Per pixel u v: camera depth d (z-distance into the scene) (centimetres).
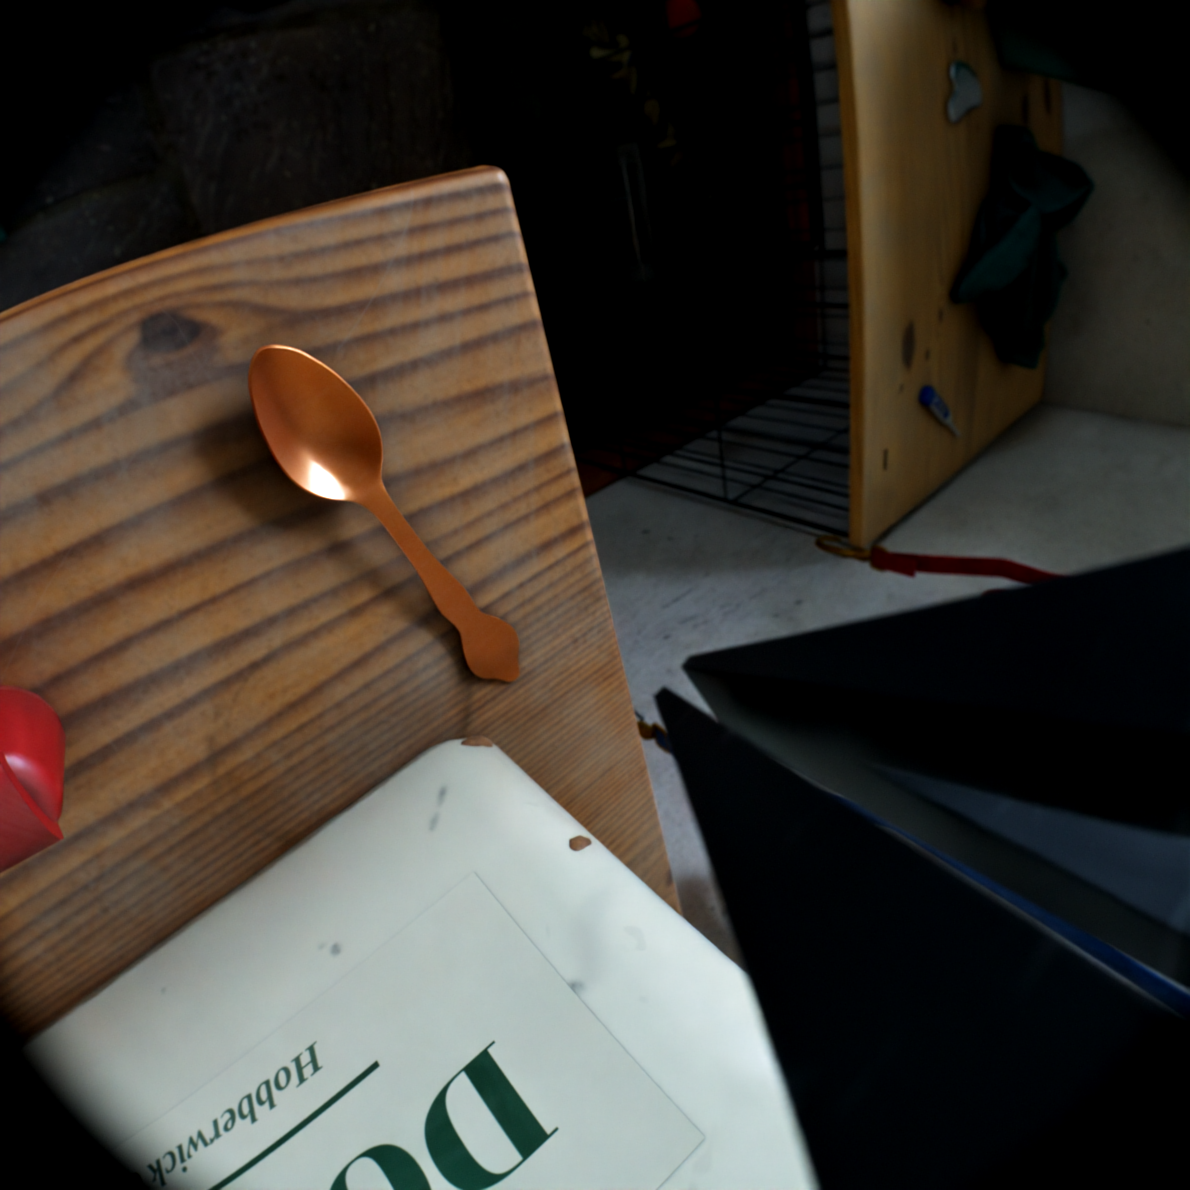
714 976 12.3
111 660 12.9
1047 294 72.0
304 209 12.7
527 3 79.4
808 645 5.2
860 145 50.3
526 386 17.3
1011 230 63.5
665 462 108.2
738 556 79.8
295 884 15.8
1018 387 89.2
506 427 17.3
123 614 12.8
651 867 29.8
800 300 123.9
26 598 11.5
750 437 109.9
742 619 69.3
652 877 30.2
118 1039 13.0
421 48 79.8
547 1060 11.3
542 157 89.5
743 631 67.6
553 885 14.3
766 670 5.4
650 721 59.6
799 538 80.4
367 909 14.8
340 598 15.9
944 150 58.5
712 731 5.2
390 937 14.1
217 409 12.7
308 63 72.2
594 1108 10.4
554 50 84.6
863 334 59.5
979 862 5.1
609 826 26.6
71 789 13.1
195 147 68.3
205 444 12.8
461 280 15.1
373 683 17.3
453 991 12.7
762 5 96.4
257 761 15.9
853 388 63.3
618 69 87.2
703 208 112.1
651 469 107.0
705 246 115.4
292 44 70.1
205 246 11.6
